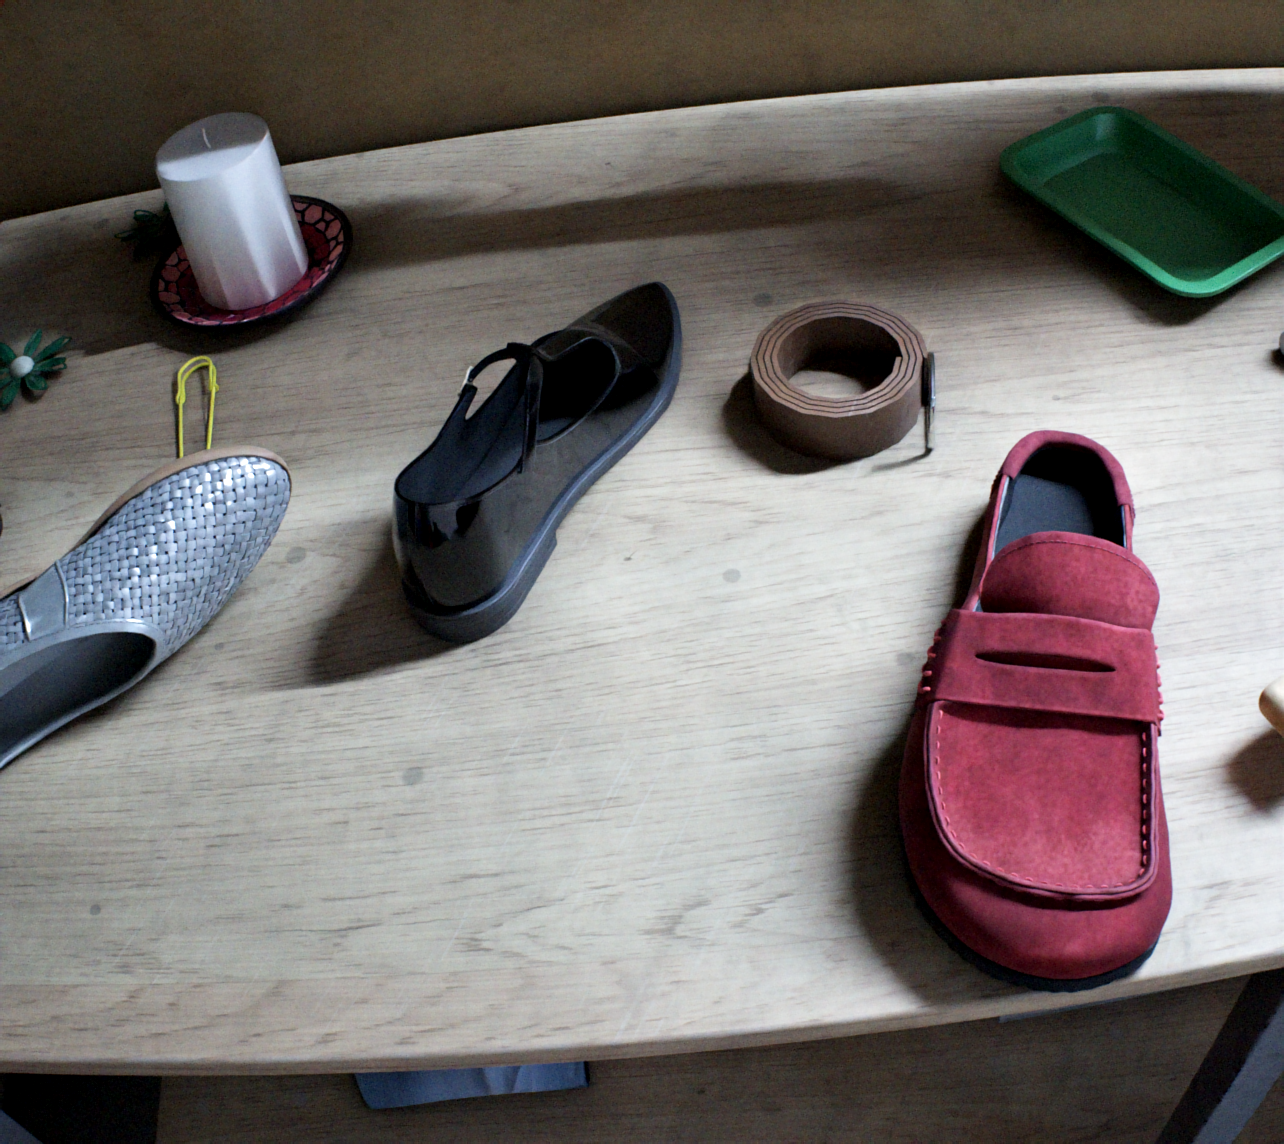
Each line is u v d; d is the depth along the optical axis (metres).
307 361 0.911
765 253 0.922
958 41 1.017
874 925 0.621
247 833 0.690
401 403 0.873
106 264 1.016
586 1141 1.086
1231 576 0.714
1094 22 1.002
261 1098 1.137
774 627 0.732
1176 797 0.639
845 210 0.943
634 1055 0.610
